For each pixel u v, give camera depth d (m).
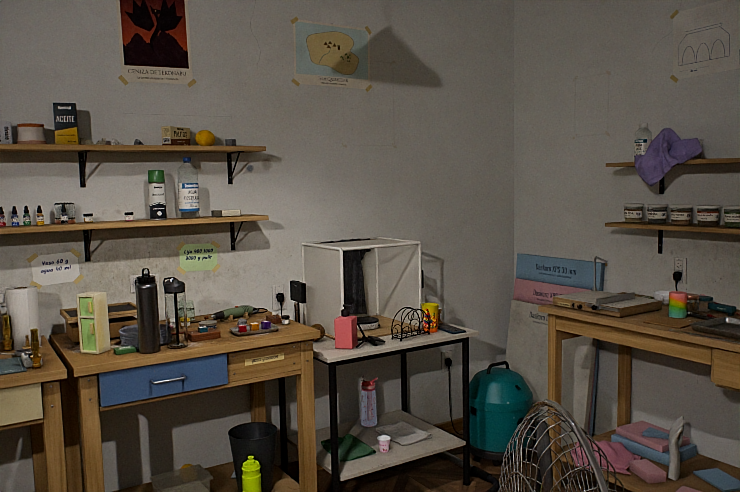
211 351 2.408
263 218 2.925
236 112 3.022
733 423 2.929
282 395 3.179
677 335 2.465
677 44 3.022
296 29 3.146
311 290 3.168
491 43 3.783
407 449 3.058
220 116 2.983
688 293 2.818
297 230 3.227
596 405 3.558
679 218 2.901
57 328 2.693
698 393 3.059
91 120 2.702
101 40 2.700
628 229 3.311
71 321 2.458
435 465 3.399
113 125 2.748
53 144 2.464
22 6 2.544
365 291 3.423
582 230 3.553
